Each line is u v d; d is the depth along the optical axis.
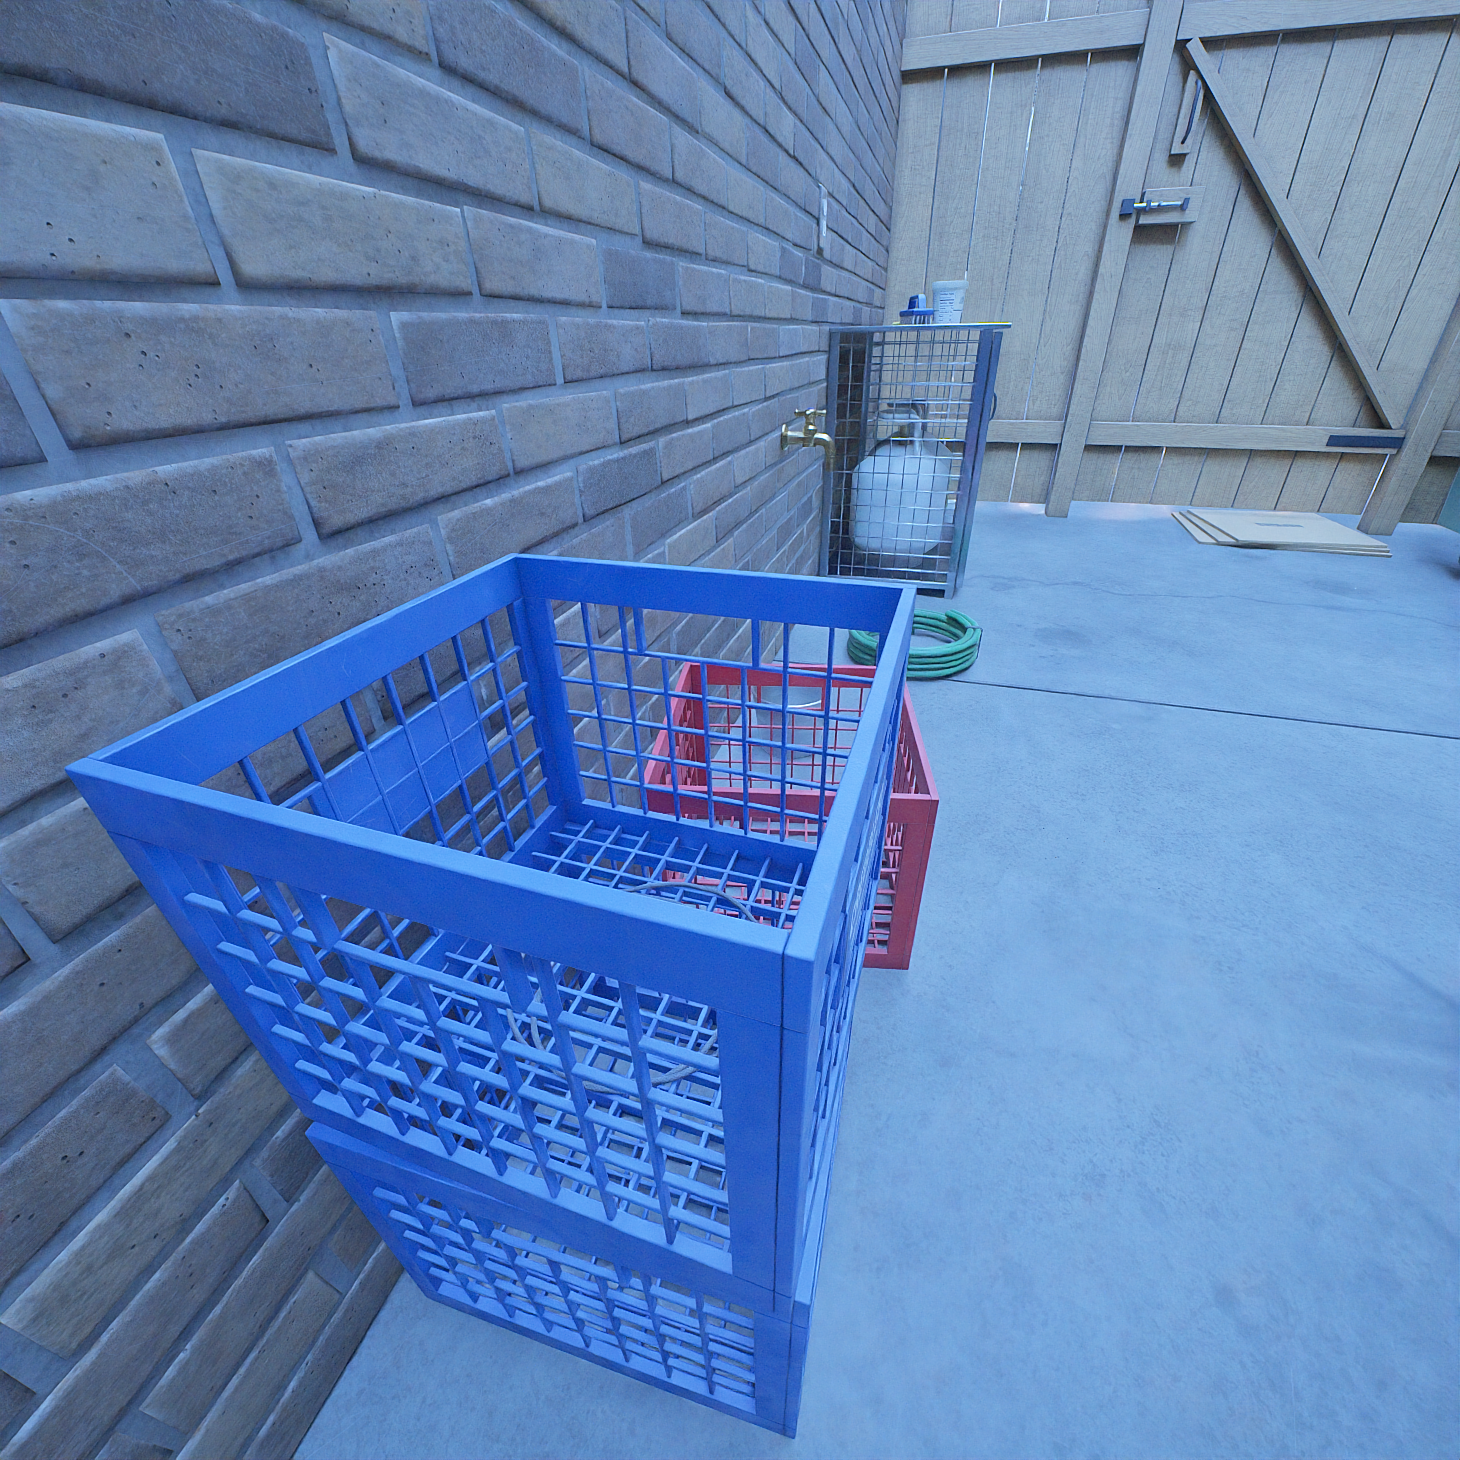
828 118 1.434
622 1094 0.417
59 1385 0.318
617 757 0.851
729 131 0.912
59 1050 0.302
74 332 0.271
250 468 0.352
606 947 0.207
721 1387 0.482
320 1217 0.469
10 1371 0.297
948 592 1.987
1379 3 1.881
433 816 0.485
